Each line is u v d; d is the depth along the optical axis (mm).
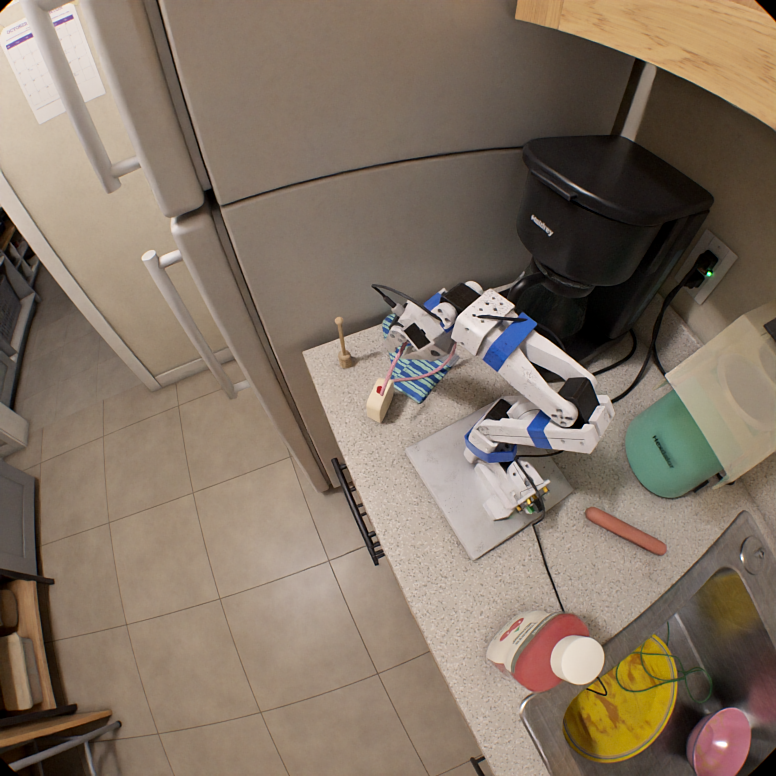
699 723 373
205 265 432
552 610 404
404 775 839
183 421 1558
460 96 372
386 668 1056
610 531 447
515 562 441
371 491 498
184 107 278
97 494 1356
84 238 941
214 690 982
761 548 384
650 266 421
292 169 380
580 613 398
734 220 380
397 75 327
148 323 1345
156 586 1173
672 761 367
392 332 396
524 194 414
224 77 264
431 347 394
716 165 368
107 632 1048
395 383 578
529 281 469
